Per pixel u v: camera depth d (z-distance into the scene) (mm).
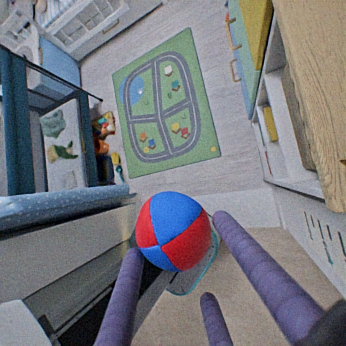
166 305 1251
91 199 953
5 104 885
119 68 1514
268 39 405
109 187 1096
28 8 1362
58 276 714
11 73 941
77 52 1629
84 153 1385
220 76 1127
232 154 1081
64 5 1245
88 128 1374
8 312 319
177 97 1253
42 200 719
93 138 1542
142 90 1391
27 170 922
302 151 414
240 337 1032
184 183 1217
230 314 1060
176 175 1245
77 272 815
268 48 393
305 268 906
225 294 1076
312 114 221
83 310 533
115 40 1544
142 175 1368
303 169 441
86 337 480
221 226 117
